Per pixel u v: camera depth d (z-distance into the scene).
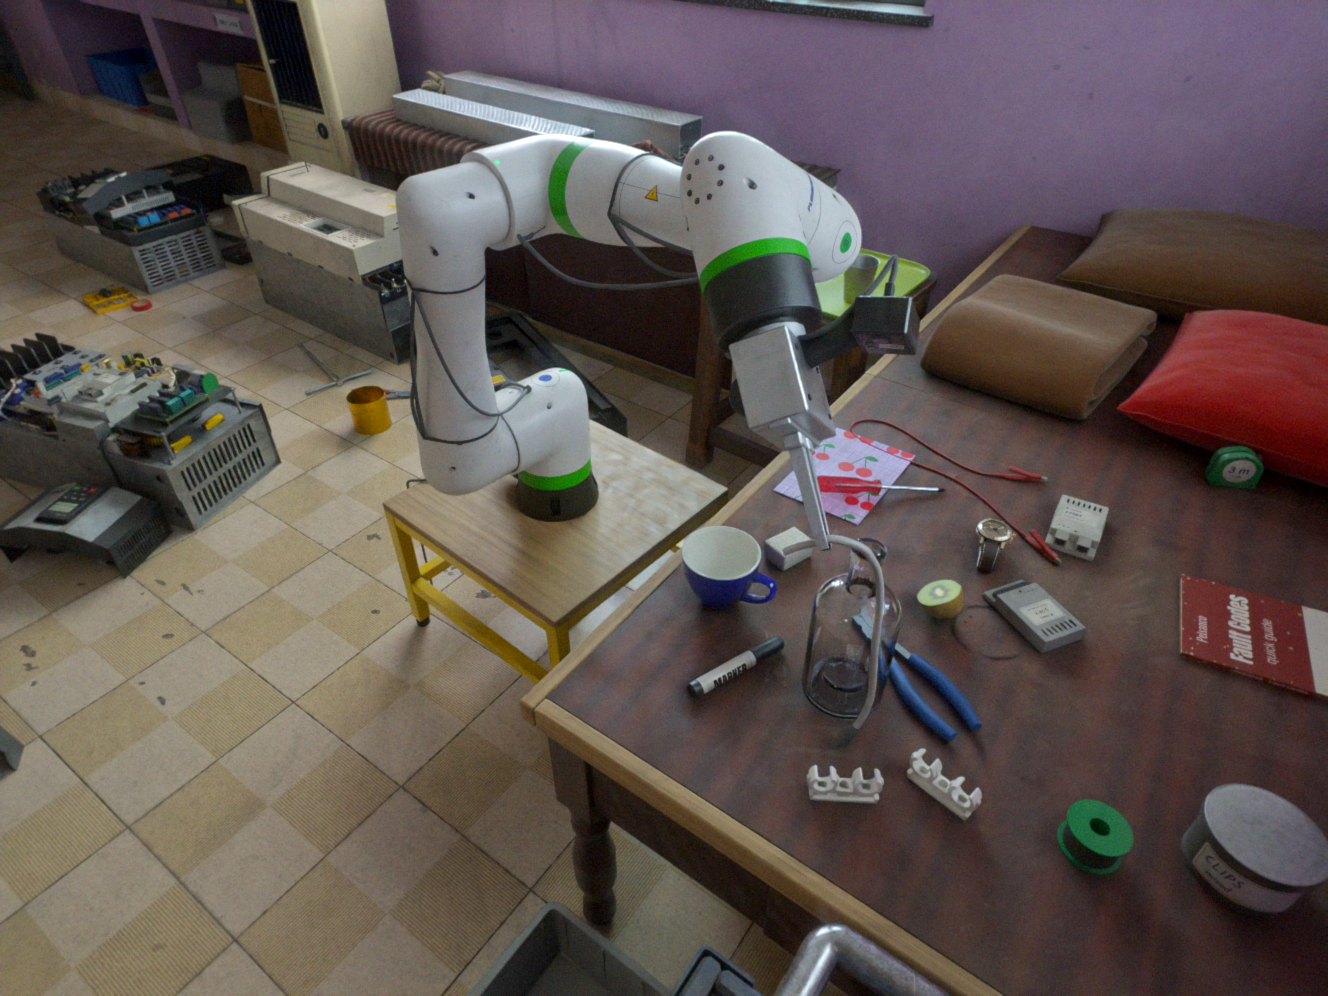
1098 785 0.860
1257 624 1.024
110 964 1.223
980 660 0.989
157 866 1.335
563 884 1.305
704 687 0.938
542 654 1.670
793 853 0.802
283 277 2.755
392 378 2.528
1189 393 1.270
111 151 4.302
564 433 1.391
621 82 2.611
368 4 2.813
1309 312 1.504
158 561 1.890
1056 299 1.569
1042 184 2.049
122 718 1.556
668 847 0.964
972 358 1.440
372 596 1.800
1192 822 0.830
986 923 0.752
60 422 1.892
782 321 0.733
